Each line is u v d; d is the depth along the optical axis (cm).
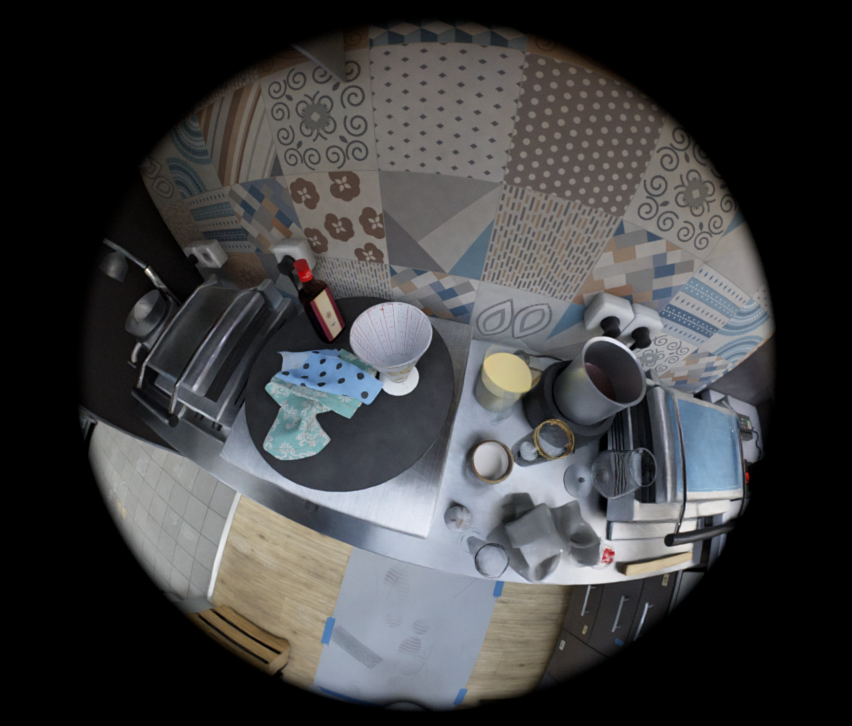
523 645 76.3
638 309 39.3
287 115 25.1
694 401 37.0
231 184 37.1
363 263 51.7
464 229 39.4
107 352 38.7
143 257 45.0
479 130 25.0
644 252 31.3
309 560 101.4
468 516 40.2
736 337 33.2
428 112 24.1
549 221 33.7
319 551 104.5
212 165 32.5
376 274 53.7
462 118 24.0
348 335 46.6
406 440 36.5
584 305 45.4
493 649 76.6
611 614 53.2
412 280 52.8
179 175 33.4
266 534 106.0
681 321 38.5
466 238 40.8
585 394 37.0
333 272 56.1
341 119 26.1
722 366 41.9
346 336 46.5
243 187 37.9
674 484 28.9
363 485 32.9
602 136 20.0
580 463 48.0
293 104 23.5
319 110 24.7
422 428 37.5
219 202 41.4
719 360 41.0
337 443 35.9
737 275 23.5
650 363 52.5
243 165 33.3
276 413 38.0
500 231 37.9
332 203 39.8
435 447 40.3
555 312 49.5
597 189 26.6
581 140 21.8
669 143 15.6
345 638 79.2
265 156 31.8
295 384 38.4
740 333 31.7
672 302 36.2
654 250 30.1
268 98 21.9
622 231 30.2
